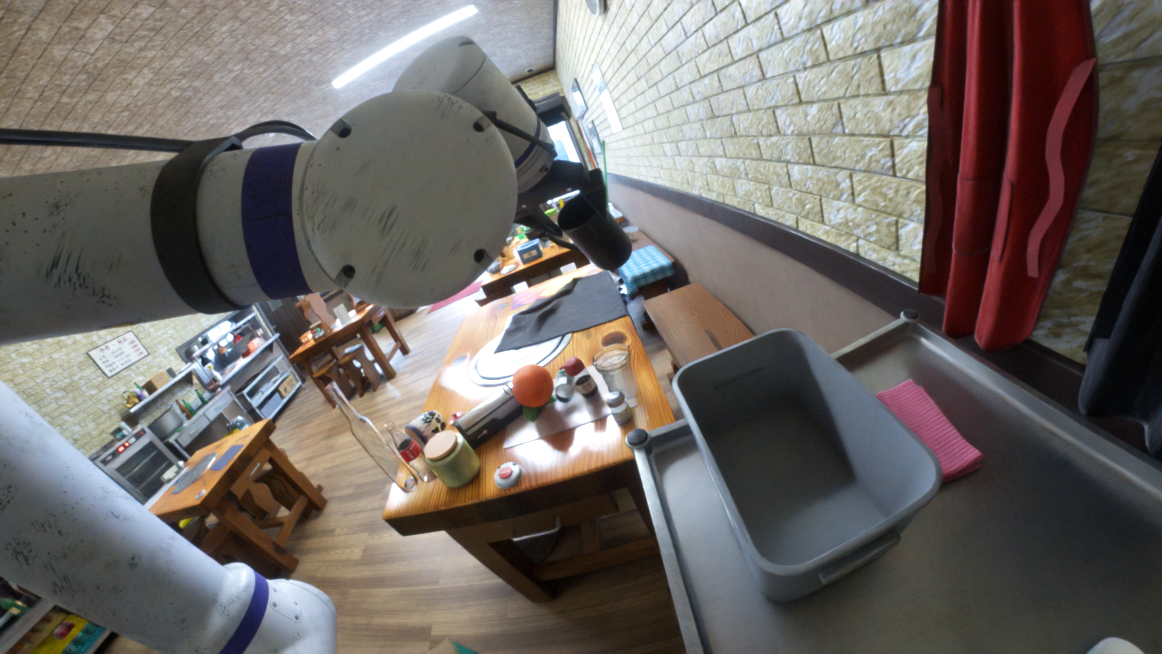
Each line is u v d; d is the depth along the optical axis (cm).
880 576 19.3
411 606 115.8
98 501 17.4
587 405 83.3
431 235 14.0
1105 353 15.9
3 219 5.5
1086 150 14.5
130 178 8.4
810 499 28.0
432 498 72.0
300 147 12.9
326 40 136.0
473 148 13.8
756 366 37.7
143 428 186.8
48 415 136.0
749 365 37.6
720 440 39.1
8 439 12.3
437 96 12.5
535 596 105.0
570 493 68.9
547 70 423.0
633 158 230.5
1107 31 11.1
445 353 342.4
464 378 117.0
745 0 52.2
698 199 139.1
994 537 16.4
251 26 93.2
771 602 22.0
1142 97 10.8
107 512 17.7
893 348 38.4
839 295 71.4
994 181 23.6
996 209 24.8
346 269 13.7
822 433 33.2
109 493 18.8
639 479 68.8
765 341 36.6
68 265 7.1
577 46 230.0
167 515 109.3
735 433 39.0
